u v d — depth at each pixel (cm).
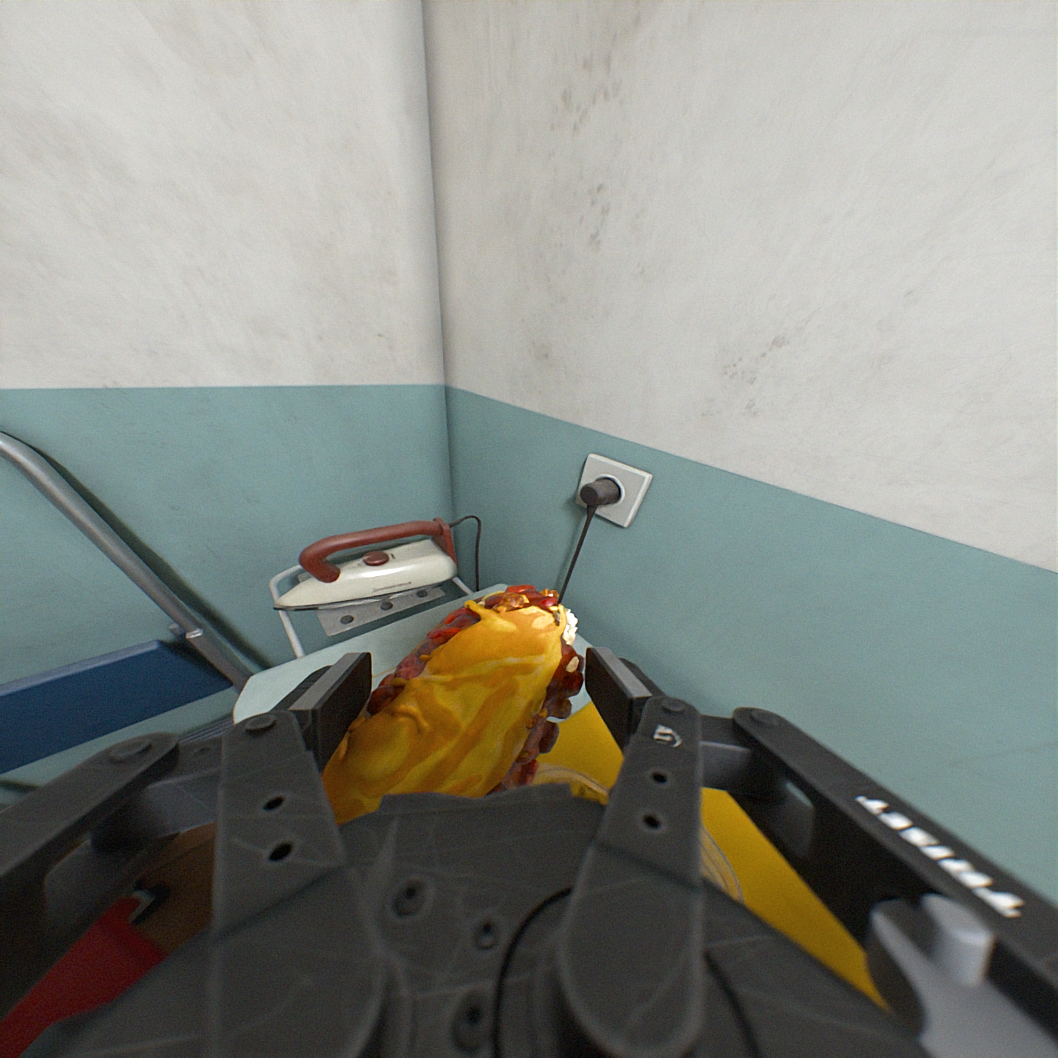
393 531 47.7
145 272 32.5
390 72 32.8
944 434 18.6
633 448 33.7
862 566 23.7
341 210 36.9
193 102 28.3
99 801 5.2
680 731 7.3
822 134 17.5
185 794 6.3
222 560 54.5
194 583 54.4
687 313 25.5
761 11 17.4
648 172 23.7
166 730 71.4
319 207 35.9
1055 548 17.4
